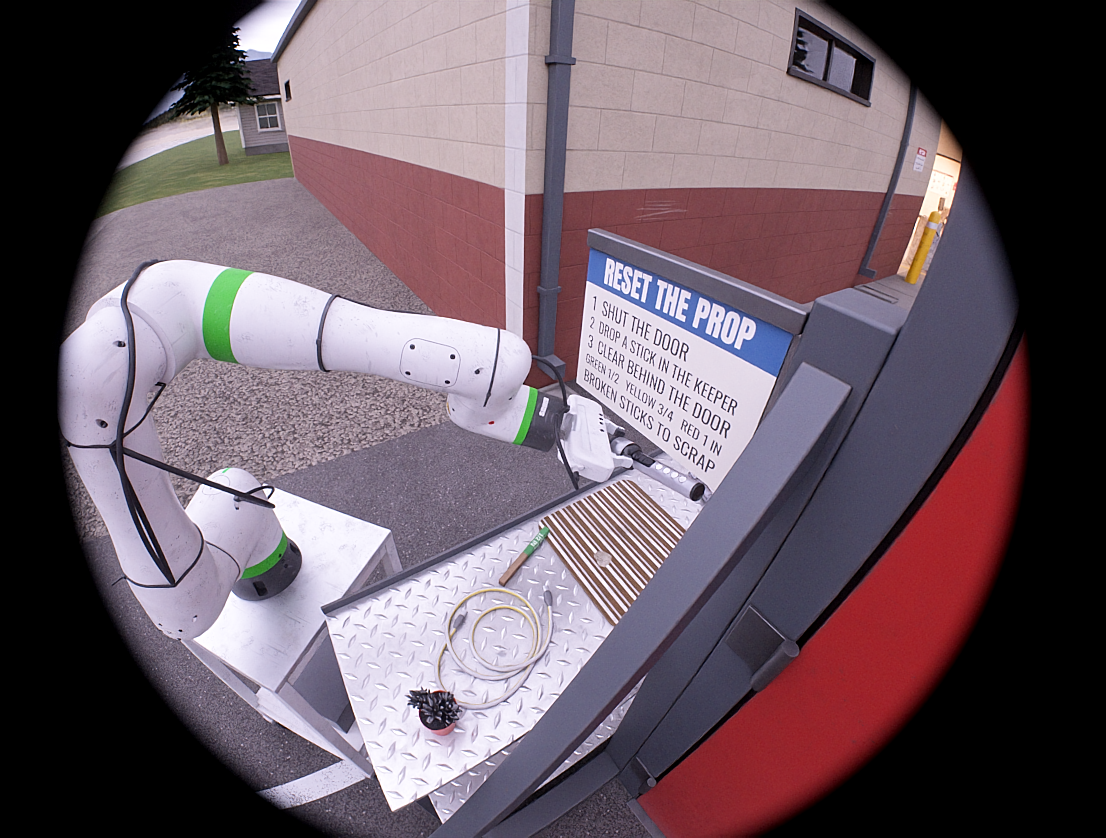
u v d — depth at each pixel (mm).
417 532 1848
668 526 893
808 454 361
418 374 549
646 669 453
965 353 263
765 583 486
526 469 2201
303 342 502
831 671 435
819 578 420
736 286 411
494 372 558
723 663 590
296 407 2550
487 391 575
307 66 6086
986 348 249
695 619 620
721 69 2285
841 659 420
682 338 499
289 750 1115
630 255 520
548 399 709
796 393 373
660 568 434
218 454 2168
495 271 2551
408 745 546
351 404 2601
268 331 484
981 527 277
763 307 393
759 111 2629
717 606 570
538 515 908
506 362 561
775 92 2618
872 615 379
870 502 355
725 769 662
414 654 657
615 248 538
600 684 455
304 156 8721
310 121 6953
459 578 778
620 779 1110
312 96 6245
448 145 2596
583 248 2423
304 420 2450
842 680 424
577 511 917
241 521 671
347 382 2801
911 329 292
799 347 377
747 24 2203
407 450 2282
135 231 6752
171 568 479
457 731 568
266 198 8729
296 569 825
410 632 687
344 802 1017
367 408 2575
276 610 760
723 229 3040
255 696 1043
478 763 535
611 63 1924
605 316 606
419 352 536
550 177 2016
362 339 524
